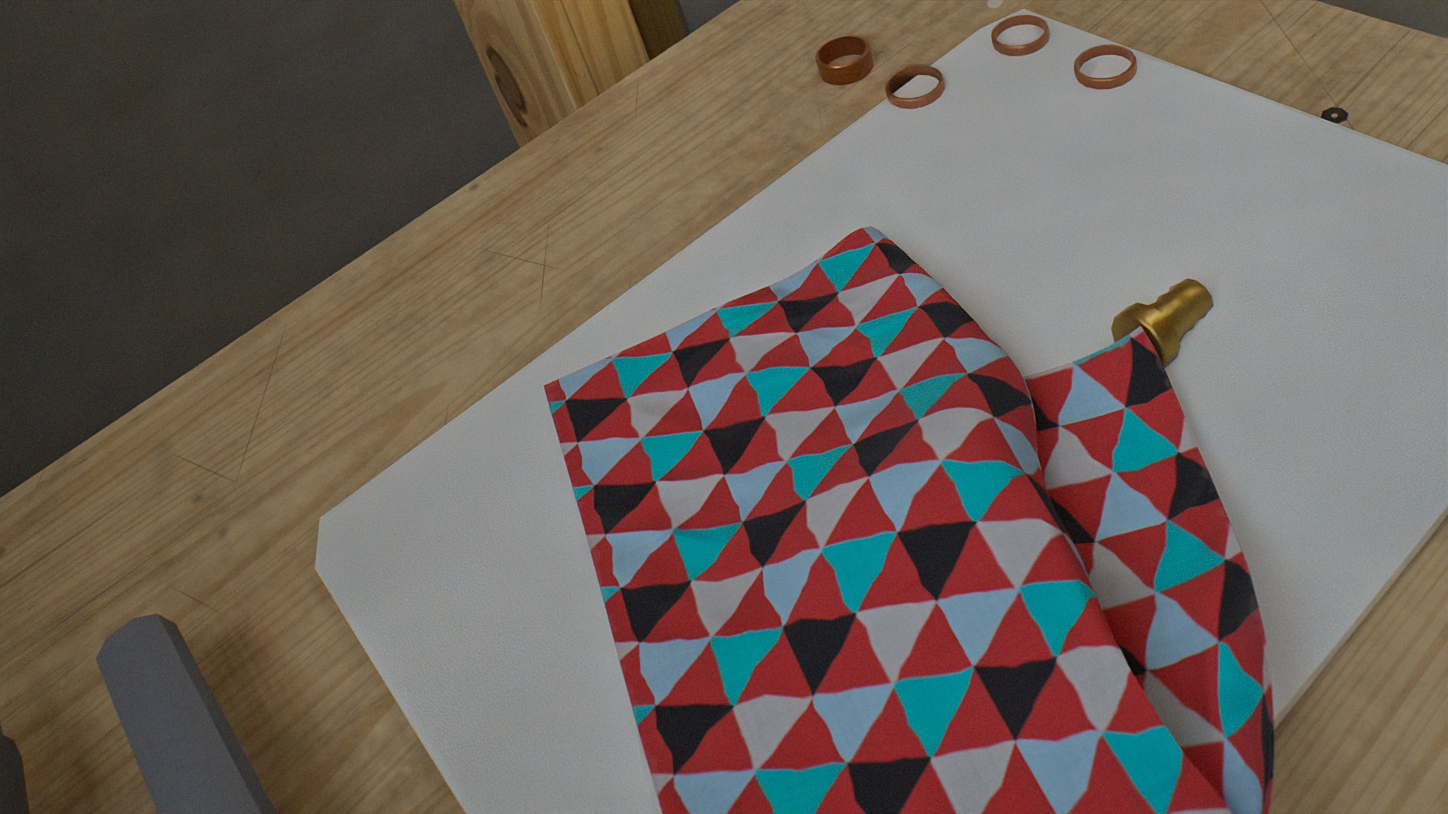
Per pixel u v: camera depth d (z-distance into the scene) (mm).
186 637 342
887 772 262
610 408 364
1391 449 294
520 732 291
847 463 312
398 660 315
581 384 375
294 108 1510
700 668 292
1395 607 269
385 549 344
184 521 377
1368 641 265
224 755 285
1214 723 253
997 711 260
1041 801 247
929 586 281
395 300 436
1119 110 415
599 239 435
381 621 326
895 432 312
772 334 364
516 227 452
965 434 300
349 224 1593
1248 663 251
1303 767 248
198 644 339
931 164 417
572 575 323
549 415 370
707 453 341
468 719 297
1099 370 329
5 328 1373
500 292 426
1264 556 281
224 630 341
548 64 521
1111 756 244
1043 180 397
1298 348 323
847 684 278
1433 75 397
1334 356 318
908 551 286
